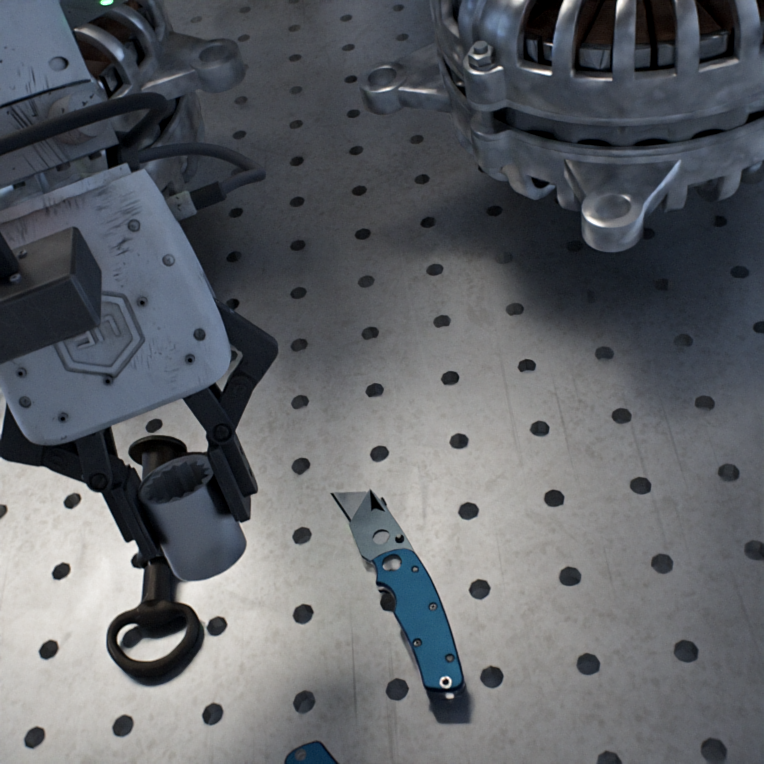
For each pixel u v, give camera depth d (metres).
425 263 0.720
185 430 0.660
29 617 0.590
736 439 0.583
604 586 0.540
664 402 0.608
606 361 0.636
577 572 0.553
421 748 0.502
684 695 0.496
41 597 0.597
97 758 0.528
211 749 0.521
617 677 0.508
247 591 0.576
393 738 0.508
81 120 0.348
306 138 0.838
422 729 0.508
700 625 0.517
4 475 0.663
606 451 0.593
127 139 0.442
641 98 0.548
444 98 0.660
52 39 0.400
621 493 0.574
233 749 0.519
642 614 0.526
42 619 0.588
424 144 0.806
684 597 0.528
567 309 0.669
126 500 0.459
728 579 0.530
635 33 0.546
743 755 0.474
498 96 0.587
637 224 0.555
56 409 0.432
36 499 0.645
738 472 0.573
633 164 0.583
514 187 0.646
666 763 0.478
